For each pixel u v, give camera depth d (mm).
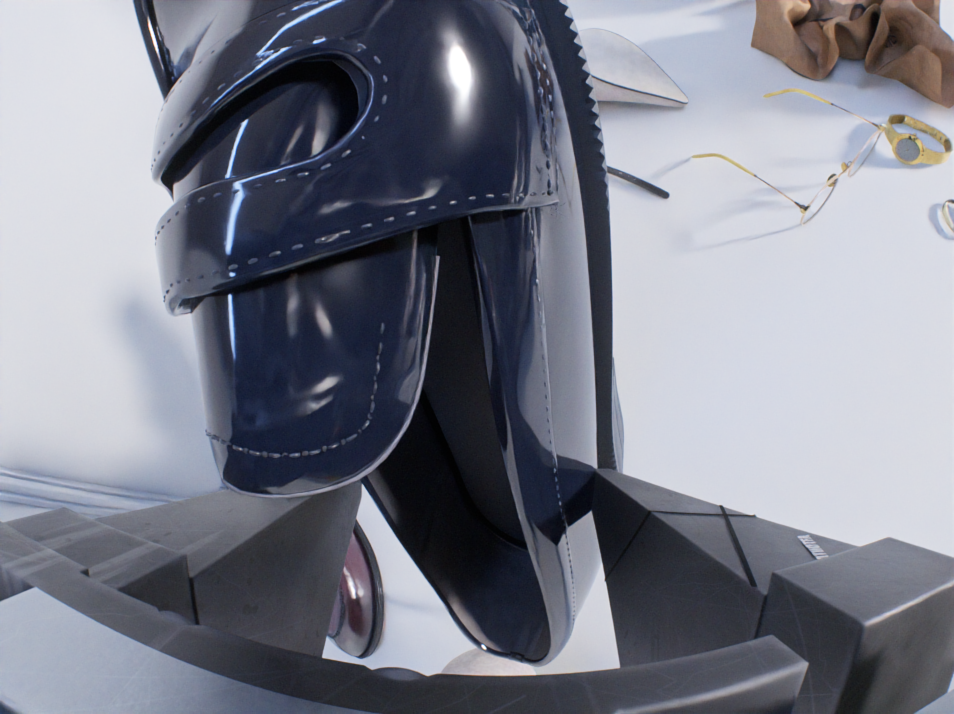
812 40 236
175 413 424
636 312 290
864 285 195
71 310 291
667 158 311
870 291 191
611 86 313
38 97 192
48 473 298
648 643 56
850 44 207
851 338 194
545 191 54
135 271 338
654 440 254
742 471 215
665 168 310
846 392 188
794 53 239
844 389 189
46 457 295
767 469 206
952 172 158
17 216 217
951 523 121
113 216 298
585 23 435
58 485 303
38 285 255
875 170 200
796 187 239
